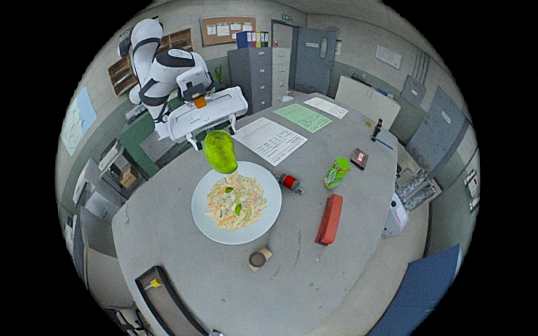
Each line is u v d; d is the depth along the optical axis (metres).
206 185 0.373
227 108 0.263
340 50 1.737
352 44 1.392
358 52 1.467
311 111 0.703
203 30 0.857
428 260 0.394
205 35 0.958
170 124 0.233
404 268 0.712
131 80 0.689
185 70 0.198
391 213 0.857
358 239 0.300
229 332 0.154
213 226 0.311
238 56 1.421
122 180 1.124
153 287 0.191
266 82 1.874
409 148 1.841
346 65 1.964
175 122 0.240
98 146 0.705
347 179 0.422
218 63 1.537
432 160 1.252
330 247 0.297
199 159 0.481
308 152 0.495
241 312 0.200
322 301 0.211
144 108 0.953
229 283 0.247
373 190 0.392
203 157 0.486
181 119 0.245
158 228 0.315
